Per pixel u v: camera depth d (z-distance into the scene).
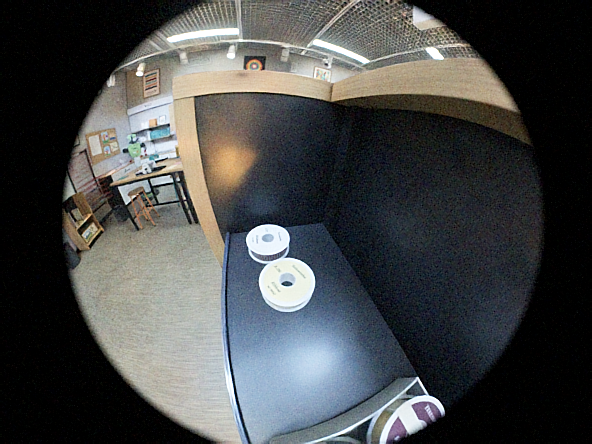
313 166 0.262
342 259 0.264
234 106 0.159
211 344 0.742
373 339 0.145
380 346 0.136
